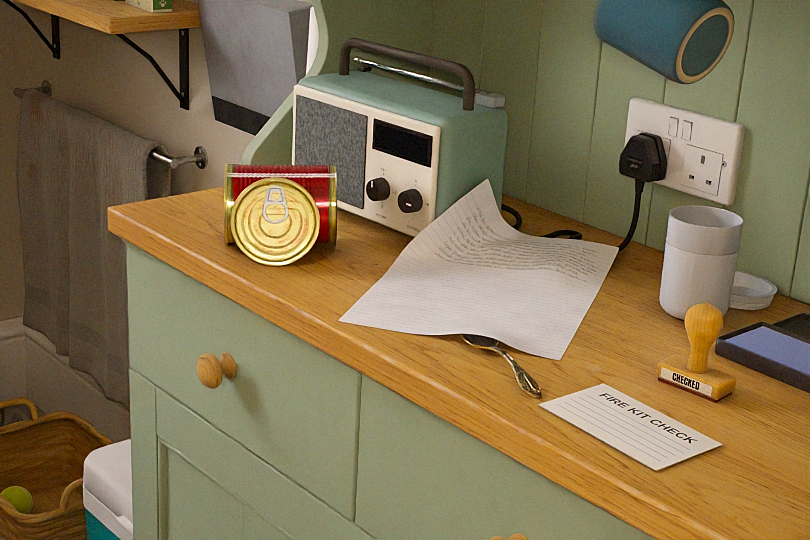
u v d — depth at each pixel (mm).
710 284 1207
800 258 1286
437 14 1623
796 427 1032
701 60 1121
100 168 2291
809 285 1284
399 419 1145
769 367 1118
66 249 2498
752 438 1009
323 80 1458
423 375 1087
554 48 1484
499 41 1549
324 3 1514
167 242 1375
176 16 2008
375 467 1187
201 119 2170
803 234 1278
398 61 1617
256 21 1884
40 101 2461
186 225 1420
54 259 2542
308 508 1289
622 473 945
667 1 1095
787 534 878
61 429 2528
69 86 2520
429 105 1369
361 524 1222
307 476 1279
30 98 2488
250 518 1397
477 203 1371
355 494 1225
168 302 1429
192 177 2229
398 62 1618
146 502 1568
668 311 1236
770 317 1254
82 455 2510
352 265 1328
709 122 1327
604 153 1456
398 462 1158
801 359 1126
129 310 1505
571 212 1513
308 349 1234
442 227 1353
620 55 1412
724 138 1317
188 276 1384
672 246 1216
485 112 1359
